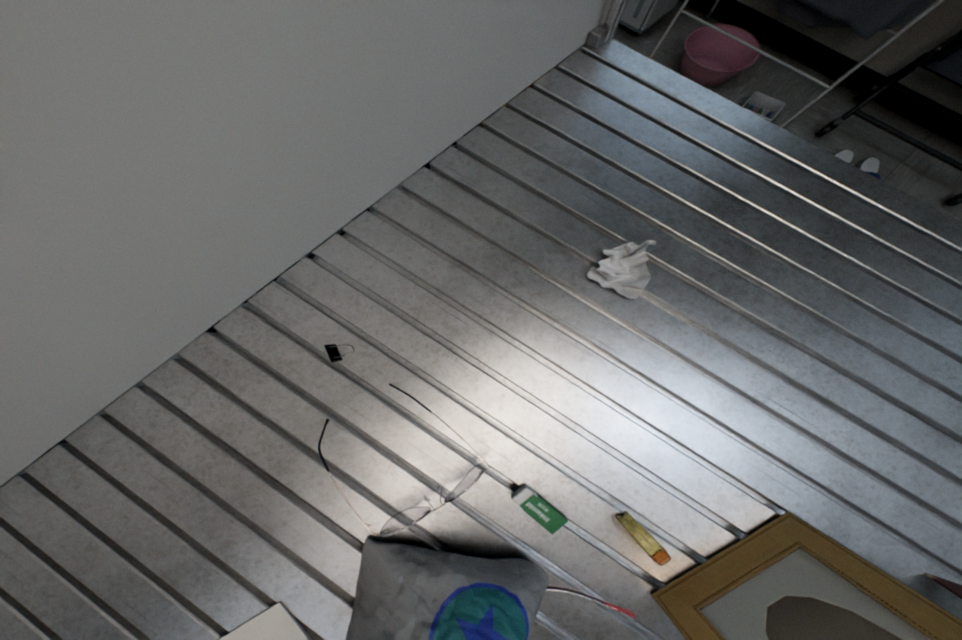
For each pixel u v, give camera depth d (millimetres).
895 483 341
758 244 391
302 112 241
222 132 214
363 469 335
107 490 327
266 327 360
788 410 353
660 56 1297
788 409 353
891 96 1237
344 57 231
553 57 411
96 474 330
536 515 319
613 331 366
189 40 169
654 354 362
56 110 156
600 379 356
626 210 407
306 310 364
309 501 328
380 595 279
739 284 379
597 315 369
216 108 201
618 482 337
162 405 344
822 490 350
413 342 359
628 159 406
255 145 236
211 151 218
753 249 387
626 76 429
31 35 135
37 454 326
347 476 344
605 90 425
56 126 160
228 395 352
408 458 337
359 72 248
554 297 372
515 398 350
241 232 287
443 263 377
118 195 201
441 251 389
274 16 186
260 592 319
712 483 338
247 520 331
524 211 391
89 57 151
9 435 285
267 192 274
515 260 392
